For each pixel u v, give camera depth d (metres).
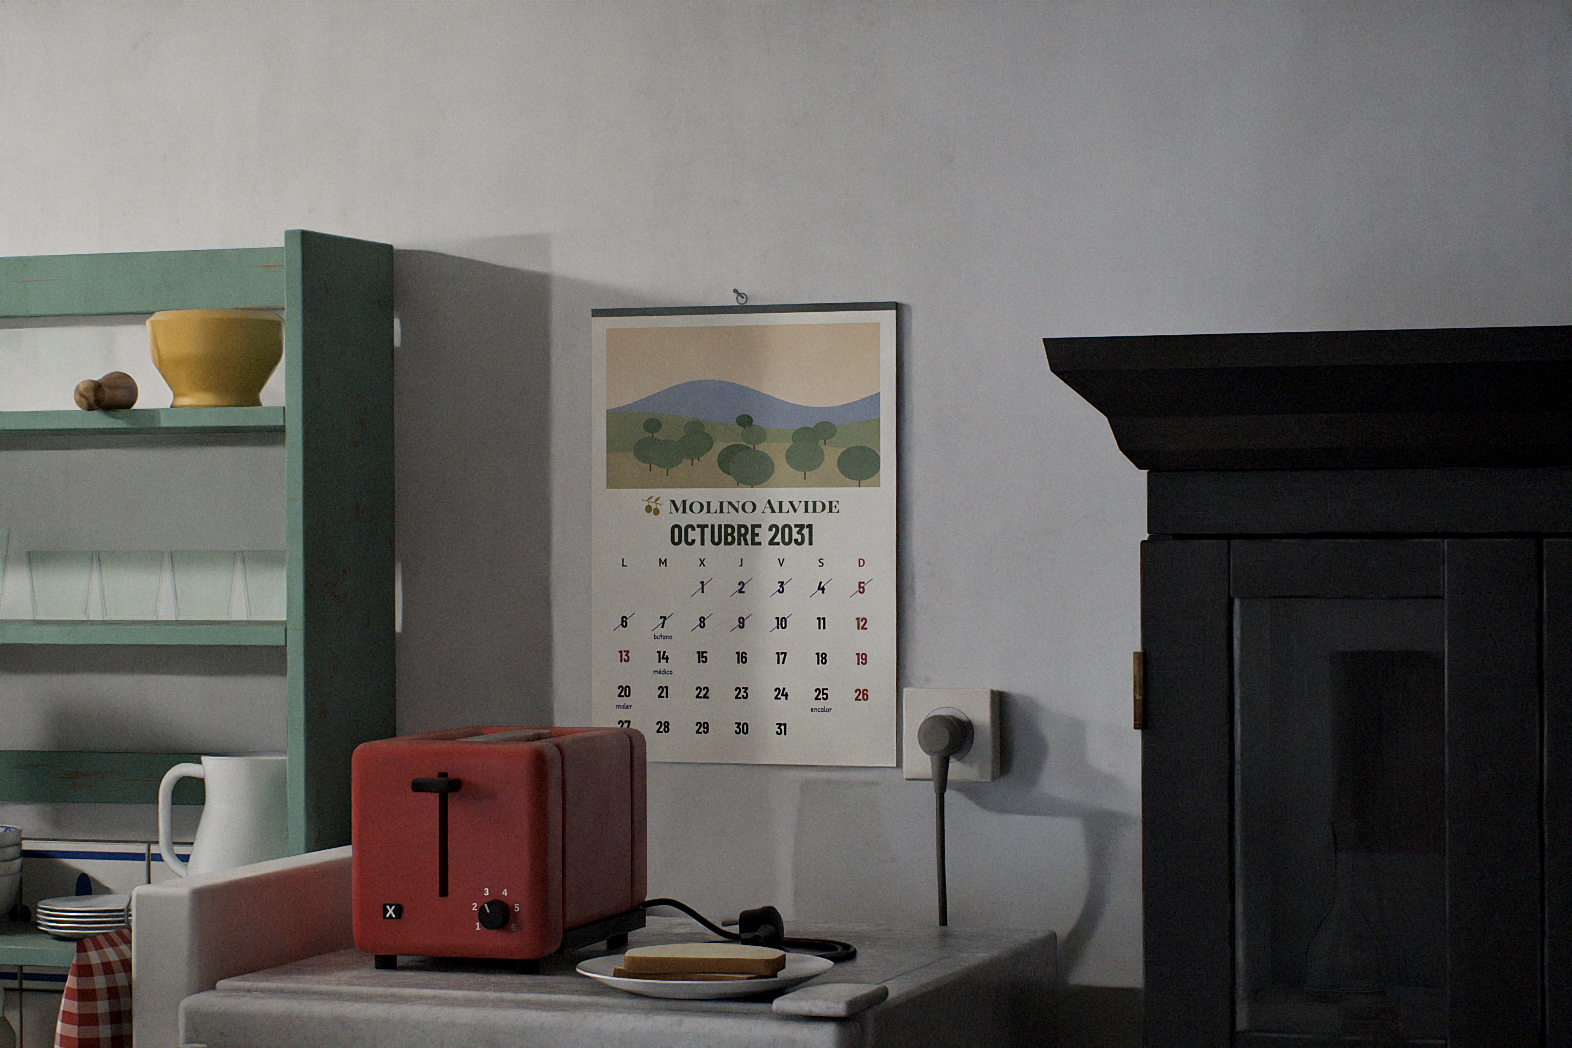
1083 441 3.238
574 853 2.945
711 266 3.359
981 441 3.270
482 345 3.437
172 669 3.549
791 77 3.332
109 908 3.391
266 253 3.480
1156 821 2.780
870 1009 2.686
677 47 3.370
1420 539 2.713
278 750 3.510
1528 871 2.684
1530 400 2.656
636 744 3.093
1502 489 2.714
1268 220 3.181
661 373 3.369
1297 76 3.173
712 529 3.351
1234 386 2.716
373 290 3.410
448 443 3.449
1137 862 3.222
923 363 3.289
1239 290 3.190
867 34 3.307
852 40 3.312
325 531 3.310
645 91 3.381
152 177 3.557
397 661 3.467
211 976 2.929
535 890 2.879
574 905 2.945
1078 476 3.240
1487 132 3.117
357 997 2.789
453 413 3.447
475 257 3.440
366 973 2.908
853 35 3.312
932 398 3.286
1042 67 3.251
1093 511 3.235
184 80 3.545
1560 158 3.096
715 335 3.351
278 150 3.511
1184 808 2.772
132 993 2.925
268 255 3.479
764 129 3.341
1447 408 2.681
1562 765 2.675
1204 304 3.201
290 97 3.506
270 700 3.513
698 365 3.357
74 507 3.586
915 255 3.292
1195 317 3.204
